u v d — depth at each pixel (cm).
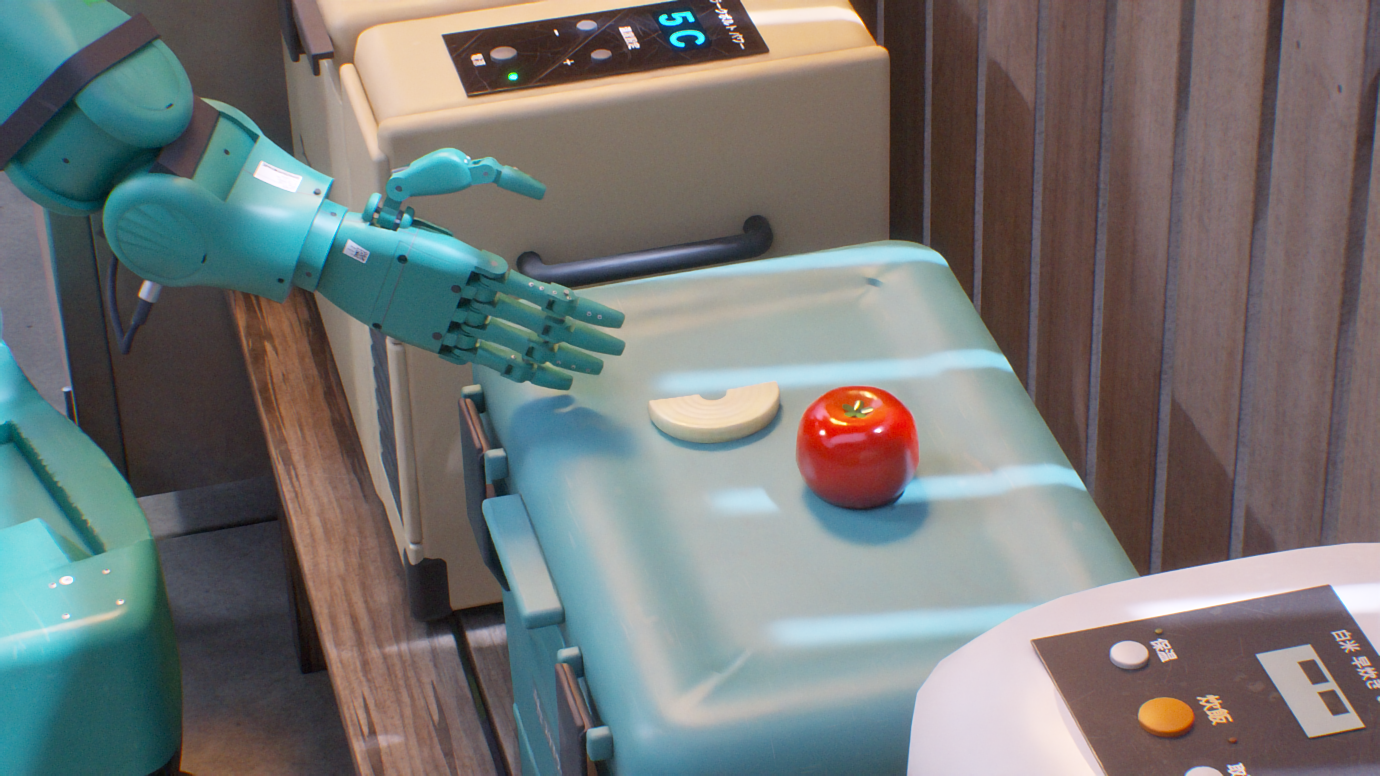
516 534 197.7
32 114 193.6
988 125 252.9
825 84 230.0
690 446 200.1
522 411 203.6
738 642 184.5
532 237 230.6
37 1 193.3
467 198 227.6
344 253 198.1
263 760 297.4
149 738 258.1
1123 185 225.3
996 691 150.6
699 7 235.8
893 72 276.3
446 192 197.0
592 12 235.6
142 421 302.2
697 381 205.8
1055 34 234.0
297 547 256.8
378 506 259.9
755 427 200.7
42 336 355.2
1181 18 209.8
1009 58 245.1
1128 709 148.4
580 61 229.7
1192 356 217.6
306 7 241.5
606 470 197.6
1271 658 151.0
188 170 195.1
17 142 195.0
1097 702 148.9
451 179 196.6
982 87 254.6
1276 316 202.1
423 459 238.2
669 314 212.1
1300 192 195.2
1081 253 236.3
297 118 270.7
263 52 285.5
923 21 265.4
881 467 192.1
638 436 201.1
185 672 307.9
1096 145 229.3
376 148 225.0
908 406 202.9
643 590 188.0
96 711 254.9
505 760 235.7
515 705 226.3
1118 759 145.7
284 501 262.2
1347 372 195.0
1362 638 152.1
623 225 231.9
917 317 210.3
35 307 360.0
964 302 212.2
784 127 231.0
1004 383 204.1
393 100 226.7
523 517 199.1
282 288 197.6
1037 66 239.6
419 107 225.8
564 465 198.1
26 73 192.9
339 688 241.7
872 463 191.8
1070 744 146.8
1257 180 202.0
